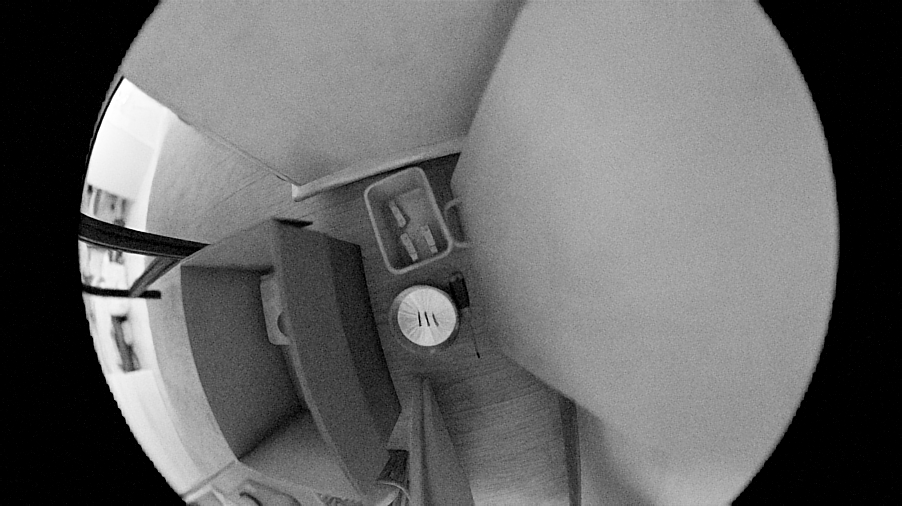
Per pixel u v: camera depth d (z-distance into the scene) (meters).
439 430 0.295
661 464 0.099
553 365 0.219
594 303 0.149
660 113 0.071
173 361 0.399
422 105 0.317
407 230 0.486
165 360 0.392
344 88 0.233
